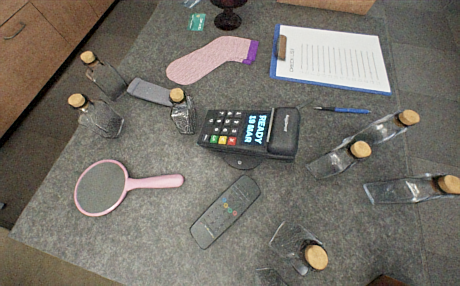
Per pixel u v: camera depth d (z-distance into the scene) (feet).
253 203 1.270
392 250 1.133
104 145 1.487
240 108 1.597
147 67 1.830
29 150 4.055
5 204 3.560
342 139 1.449
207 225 1.160
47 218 1.268
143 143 1.484
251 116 1.153
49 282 2.449
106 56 5.211
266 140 1.034
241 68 1.789
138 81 1.672
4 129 3.924
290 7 2.164
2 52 3.610
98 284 2.425
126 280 1.108
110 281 2.434
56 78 4.903
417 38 5.153
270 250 1.151
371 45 1.848
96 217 1.262
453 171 3.601
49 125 4.310
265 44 1.918
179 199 1.295
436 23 5.387
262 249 1.155
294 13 2.116
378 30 1.957
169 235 1.203
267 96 1.642
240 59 1.819
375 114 1.534
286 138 0.926
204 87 1.705
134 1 6.283
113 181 1.330
